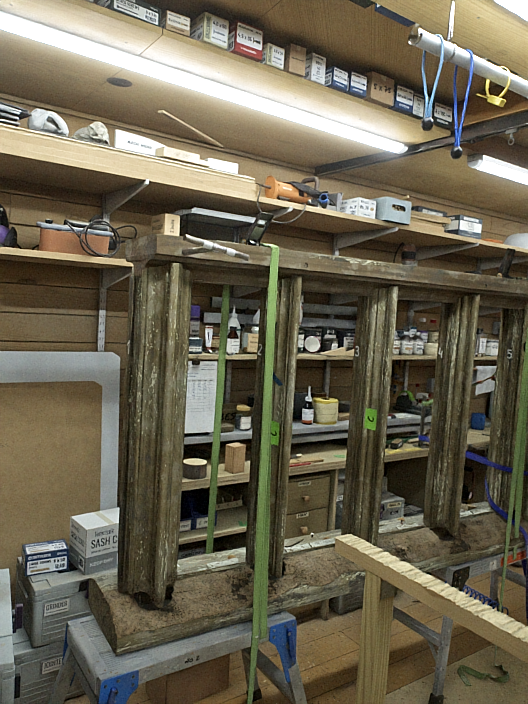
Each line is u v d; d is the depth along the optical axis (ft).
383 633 3.798
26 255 6.188
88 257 6.565
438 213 11.230
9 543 7.236
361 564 3.875
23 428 7.299
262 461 5.452
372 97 6.397
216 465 6.333
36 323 7.501
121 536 5.279
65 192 7.544
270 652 7.906
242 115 7.109
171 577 5.424
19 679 5.388
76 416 7.708
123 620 5.053
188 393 7.561
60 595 6.544
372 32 5.725
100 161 6.373
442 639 7.099
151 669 4.911
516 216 13.198
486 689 7.402
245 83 6.049
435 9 4.369
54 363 7.561
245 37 5.466
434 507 7.429
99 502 7.922
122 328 8.168
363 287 6.345
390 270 6.164
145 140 6.943
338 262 5.787
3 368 7.209
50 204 7.453
